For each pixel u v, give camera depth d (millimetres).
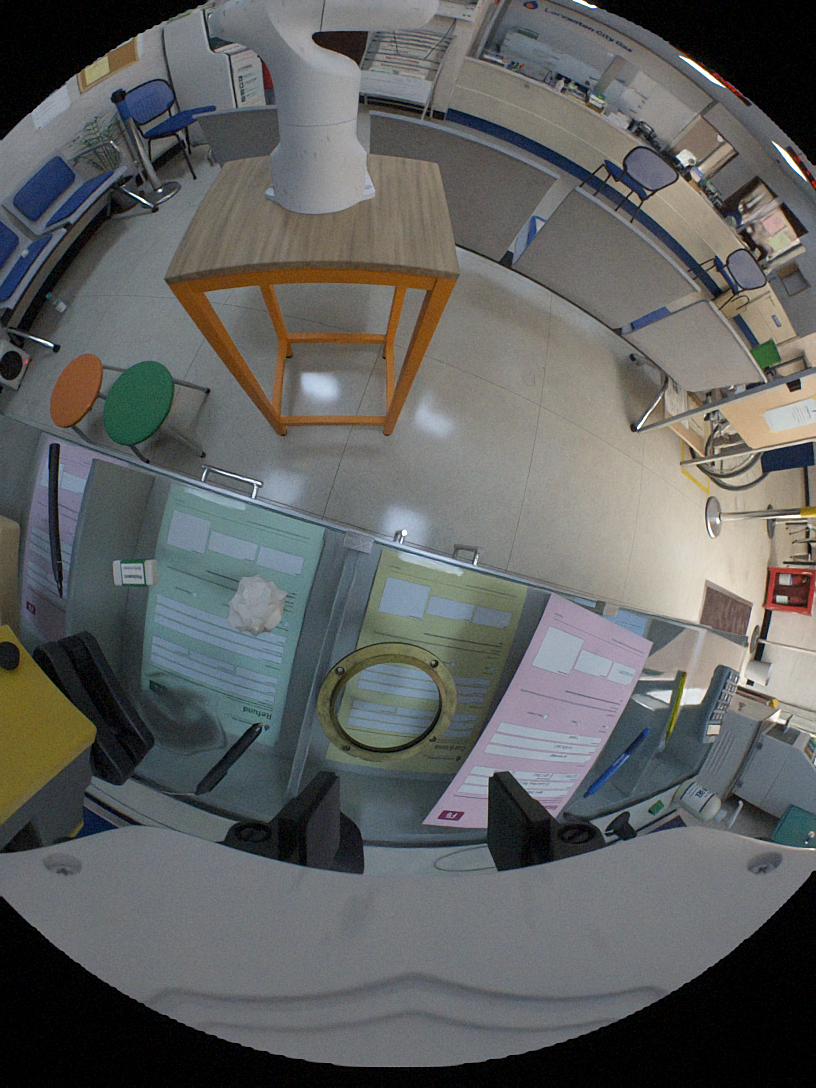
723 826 238
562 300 1311
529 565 1187
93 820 131
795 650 1195
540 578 1194
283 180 254
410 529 1111
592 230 503
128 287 928
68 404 648
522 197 496
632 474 1320
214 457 1003
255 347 1041
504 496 1180
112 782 125
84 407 665
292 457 1052
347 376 1097
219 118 282
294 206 292
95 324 895
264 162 295
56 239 472
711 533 1439
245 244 289
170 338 976
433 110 1231
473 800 234
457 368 1174
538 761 247
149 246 943
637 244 463
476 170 455
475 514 1156
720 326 518
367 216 319
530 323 1256
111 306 912
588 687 259
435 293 380
